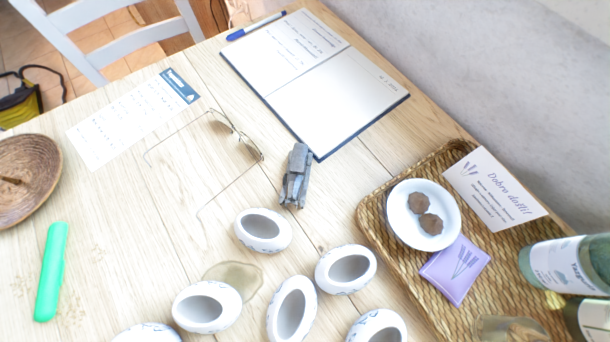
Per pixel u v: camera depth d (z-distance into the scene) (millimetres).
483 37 321
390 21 433
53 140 367
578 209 334
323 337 285
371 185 361
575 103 276
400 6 400
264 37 472
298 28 483
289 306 293
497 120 366
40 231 334
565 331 281
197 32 790
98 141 391
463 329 283
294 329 283
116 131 399
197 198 353
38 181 356
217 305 293
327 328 289
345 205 349
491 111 367
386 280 310
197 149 386
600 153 281
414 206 323
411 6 384
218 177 367
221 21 1237
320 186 361
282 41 468
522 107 327
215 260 320
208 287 271
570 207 342
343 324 290
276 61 447
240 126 403
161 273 313
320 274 276
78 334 285
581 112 276
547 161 336
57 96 1376
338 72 436
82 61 672
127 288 306
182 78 444
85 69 688
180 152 384
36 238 331
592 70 250
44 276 297
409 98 426
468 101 390
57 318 292
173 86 437
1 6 1716
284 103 408
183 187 360
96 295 302
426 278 299
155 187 360
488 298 296
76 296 302
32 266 316
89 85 1407
